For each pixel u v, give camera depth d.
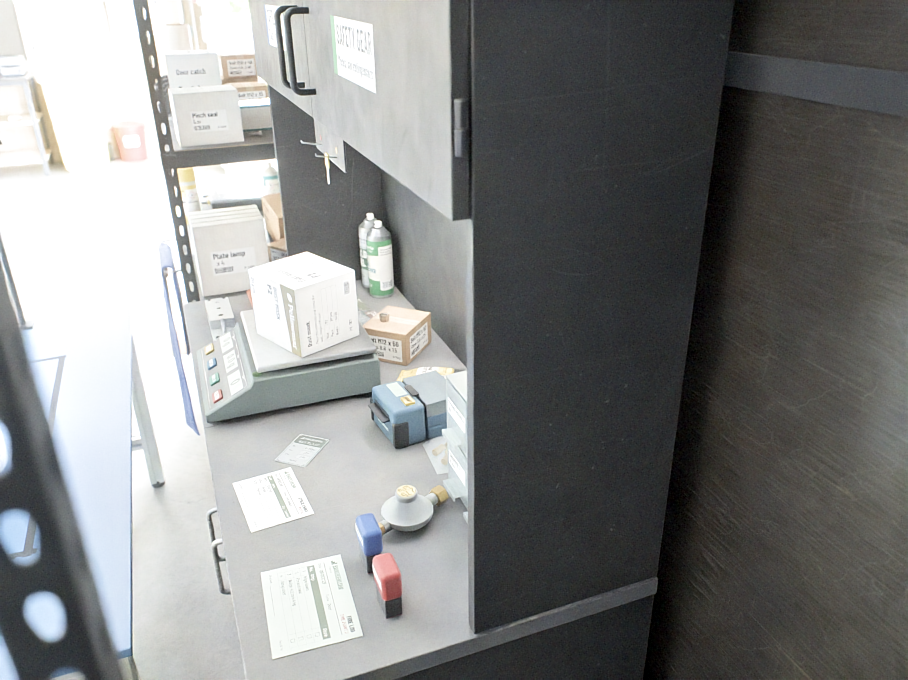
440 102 0.701
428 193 0.777
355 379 1.488
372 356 1.495
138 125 7.766
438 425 1.376
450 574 1.072
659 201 0.804
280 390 1.441
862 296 0.725
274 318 1.468
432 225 1.680
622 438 0.926
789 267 0.806
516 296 0.787
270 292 1.446
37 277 4.862
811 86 0.736
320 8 1.085
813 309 0.785
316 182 1.956
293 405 1.464
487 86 0.684
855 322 0.738
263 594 1.043
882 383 0.721
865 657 0.799
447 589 1.046
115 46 7.678
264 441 1.386
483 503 0.887
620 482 0.957
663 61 0.738
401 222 1.903
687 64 0.749
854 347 0.744
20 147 7.734
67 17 7.433
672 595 1.135
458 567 1.084
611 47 0.712
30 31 7.370
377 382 1.508
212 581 2.388
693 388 0.999
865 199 0.704
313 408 1.489
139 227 5.806
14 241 5.543
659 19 0.718
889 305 0.699
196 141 1.937
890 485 0.732
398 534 1.150
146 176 7.302
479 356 0.800
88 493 1.651
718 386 0.950
